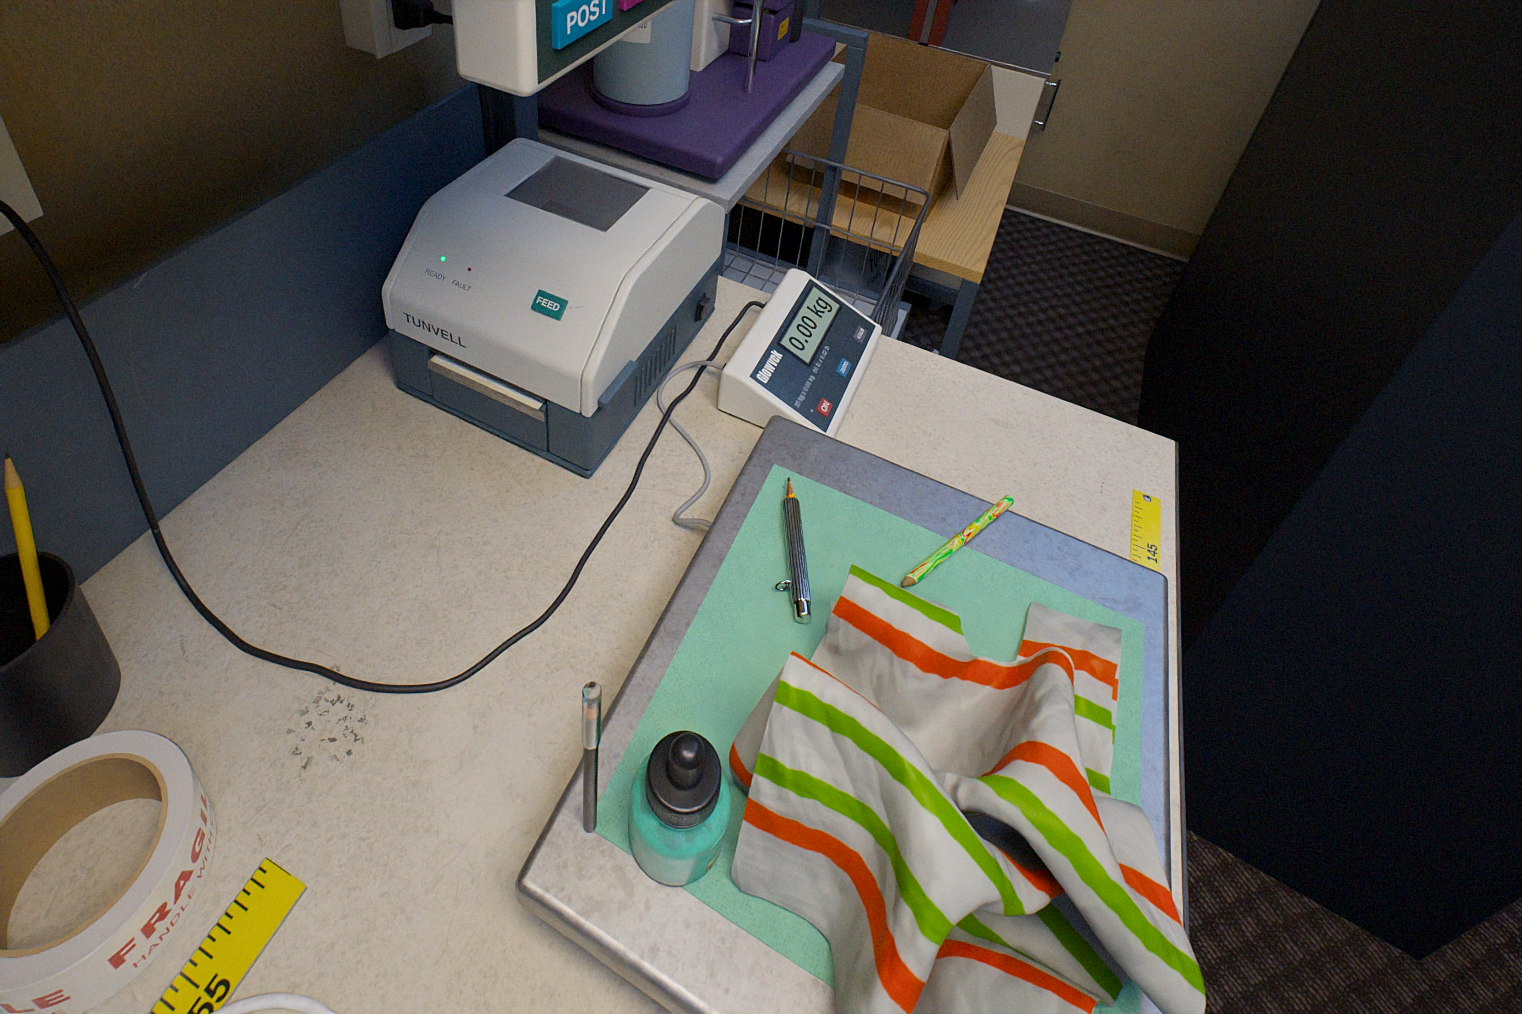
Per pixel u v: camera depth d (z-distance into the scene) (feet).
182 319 1.903
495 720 1.716
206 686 1.731
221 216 2.229
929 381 2.625
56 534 1.786
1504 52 2.893
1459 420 2.784
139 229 2.027
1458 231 2.746
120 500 1.902
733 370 2.360
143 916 1.330
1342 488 3.080
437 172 2.588
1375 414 2.902
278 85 2.268
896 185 4.527
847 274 5.811
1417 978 3.900
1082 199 8.728
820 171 5.154
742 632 1.710
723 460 2.309
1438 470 2.890
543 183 2.764
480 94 2.426
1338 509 3.125
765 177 5.457
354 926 1.438
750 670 1.647
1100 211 8.692
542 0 1.255
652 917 1.323
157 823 1.538
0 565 1.591
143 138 1.967
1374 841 3.758
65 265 1.893
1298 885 4.102
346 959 1.404
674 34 2.962
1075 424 2.521
